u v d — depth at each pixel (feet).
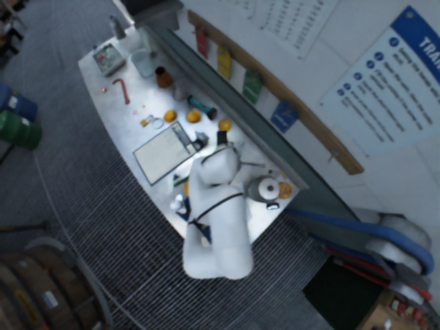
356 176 1.605
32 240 2.687
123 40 2.878
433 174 0.866
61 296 1.959
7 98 2.173
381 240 1.365
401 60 0.631
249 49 1.441
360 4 0.584
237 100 2.437
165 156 2.527
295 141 2.058
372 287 3.193
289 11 0.873
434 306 1.943
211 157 1.201
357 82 0.928
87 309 2.493
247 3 1.016
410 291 1.539
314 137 1.714
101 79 2.529
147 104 2.676
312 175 2.353
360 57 0.796
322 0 0.687
